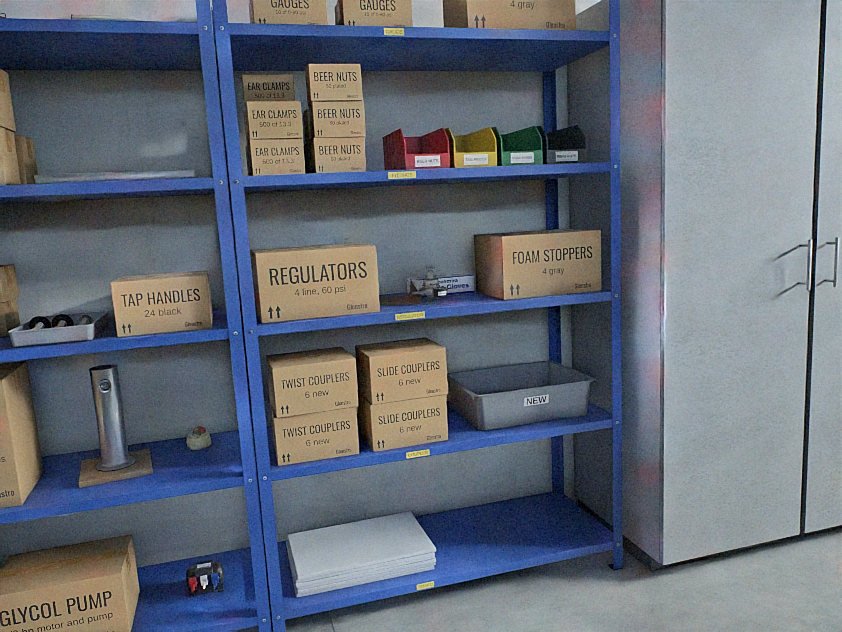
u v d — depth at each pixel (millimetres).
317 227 2379
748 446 2295
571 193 2613
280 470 1977
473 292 2352
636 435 2339
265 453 1954
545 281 2173
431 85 2423
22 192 1688
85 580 1898
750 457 2304
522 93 2524
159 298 1849
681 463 2226
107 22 1689
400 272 2488
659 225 2103
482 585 2313
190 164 2233
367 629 2105
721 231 2142
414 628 2097
